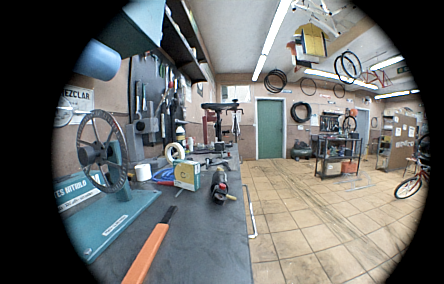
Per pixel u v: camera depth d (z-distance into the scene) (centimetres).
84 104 30.1
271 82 390.8
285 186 231.4
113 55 28.6
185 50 87.7
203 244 16.0
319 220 130.2
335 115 419.3
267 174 300.1
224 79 384.1
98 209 18.8
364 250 75.7
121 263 10.4
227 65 325.1
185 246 15.3
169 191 32.4
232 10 132.1
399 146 221.8
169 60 91.8
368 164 320.3
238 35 195.1
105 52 25.0
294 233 117.1
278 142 450.5
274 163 391.2
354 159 392.0
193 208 25.2
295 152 401.1
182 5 61.1
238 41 214.9
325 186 215.2
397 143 219.4
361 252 75.0
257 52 258.8
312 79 389.5
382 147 439.6
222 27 169.8
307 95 402.2
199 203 27.2
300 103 394.4
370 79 275.6
